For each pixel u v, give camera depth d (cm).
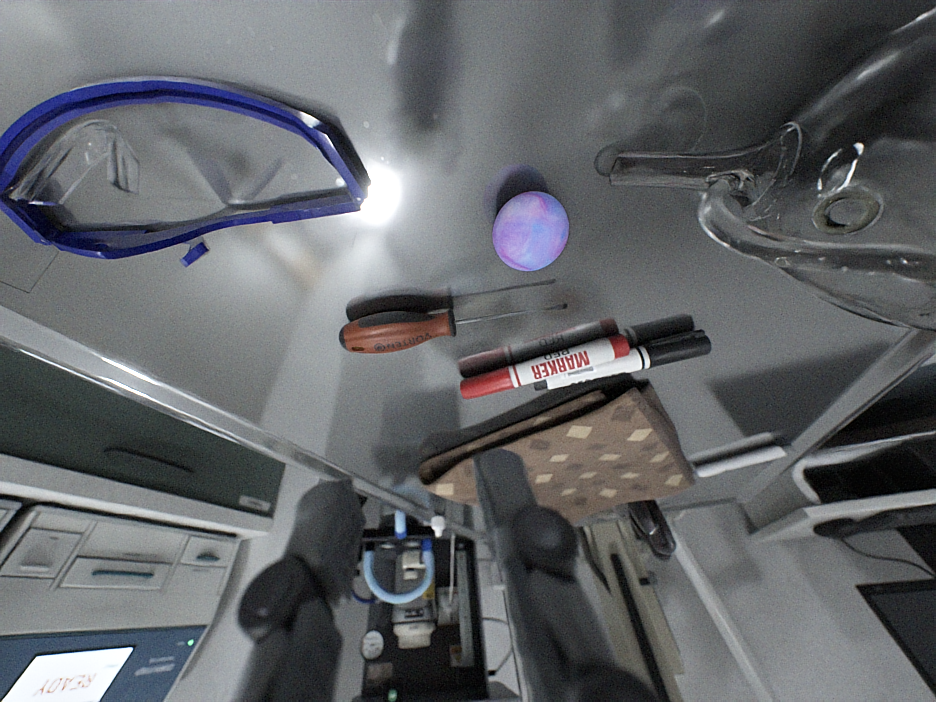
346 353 23.3
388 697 65.8
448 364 25.1
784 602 97.7
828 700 84.9
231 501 92.5
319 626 5.6
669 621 104.9
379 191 14.7
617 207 16.0
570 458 36.3
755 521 105.5
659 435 32.8
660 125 13.4
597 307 21.3
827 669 87.7
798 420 37.7
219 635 85.0
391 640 83.4
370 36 10.8
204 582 83.2
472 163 14.0
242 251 16.6
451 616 80.9
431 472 40.2
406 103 12.3
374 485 45.7
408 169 14.1
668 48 11.5
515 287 19.6
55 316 19.0
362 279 18.4
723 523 113.9
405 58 11.3
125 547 71.5
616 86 12.3
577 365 23.2
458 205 15.4
